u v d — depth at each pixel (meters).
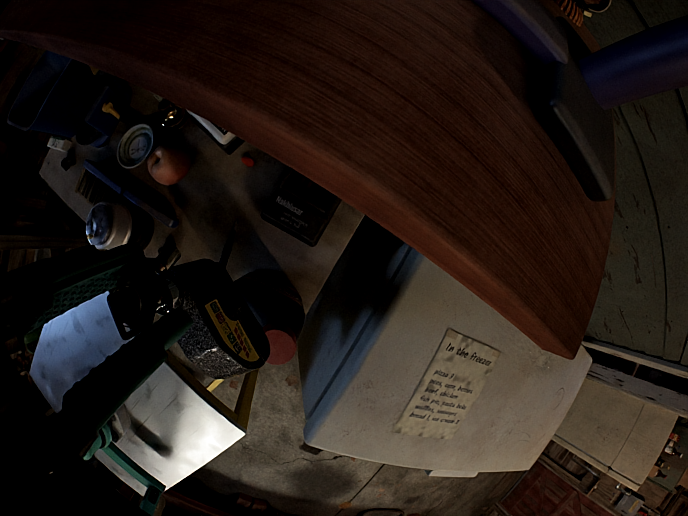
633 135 0.141
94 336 0.359
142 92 0.323
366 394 0.432
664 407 0.582
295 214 0.388
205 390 0.472
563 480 1.544
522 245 0.057
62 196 0.287
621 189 0.220
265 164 0.415
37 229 0.438
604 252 0.074
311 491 1.346
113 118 0.289
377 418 0.443
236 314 0.146
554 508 1.352
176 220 0.363
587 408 1.258
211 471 1.158
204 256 0.400
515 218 0.056
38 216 0.615
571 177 0.063
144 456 0.394
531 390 0.572
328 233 0.453
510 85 0.054
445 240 0.051
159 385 0.410
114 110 0.269
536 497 1.672
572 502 1.229
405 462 0.475
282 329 0.223
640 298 0.342
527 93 0.056
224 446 0.454
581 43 0.051
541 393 0.592
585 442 1.092
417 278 0.438
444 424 0.487
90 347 0.355
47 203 0.621
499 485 1.944
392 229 0.063
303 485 1.327
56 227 0.662
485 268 0.054
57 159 0.267
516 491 1.962
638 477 0.480
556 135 0.052
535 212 0.058
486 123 0.052
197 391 0.443
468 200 0.051
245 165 0.405
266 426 1.240
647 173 0.158
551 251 0.061
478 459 0.546
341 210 0.456
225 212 0.404
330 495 1.386
